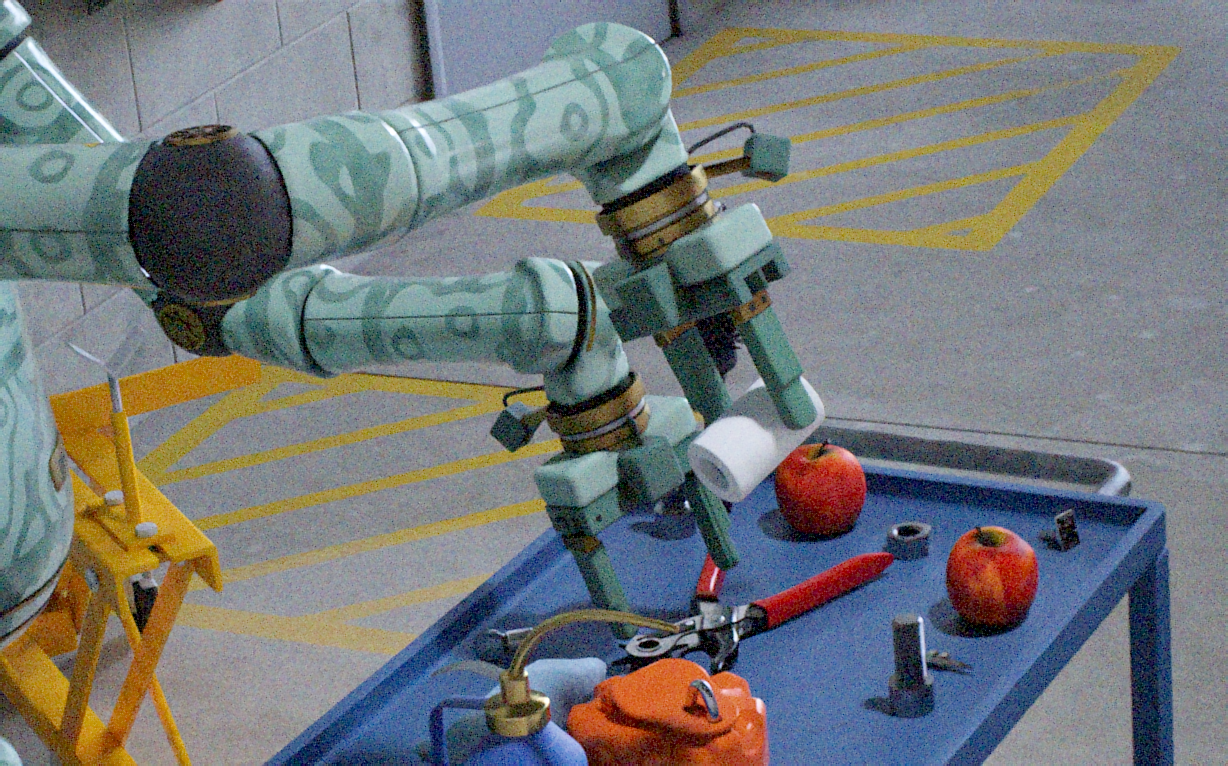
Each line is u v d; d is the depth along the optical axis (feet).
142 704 13.837
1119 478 8.263
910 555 8.098
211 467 16.017
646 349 16.713
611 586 7.649
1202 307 16.339
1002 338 16.288
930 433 15.361
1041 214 17.786
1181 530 14.119
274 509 15.480
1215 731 12.521
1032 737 12.665
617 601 7.658
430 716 7.011
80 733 13.024
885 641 7.735
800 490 8.215
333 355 7.884
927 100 19.754
